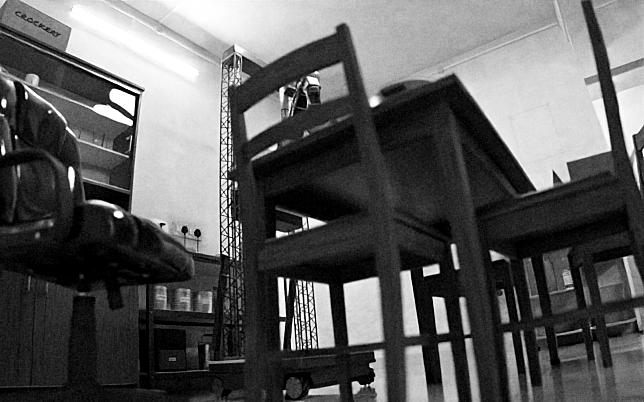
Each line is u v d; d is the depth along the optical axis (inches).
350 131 44.75
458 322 42.50
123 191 92.48
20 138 47.87
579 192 33.82
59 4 100.23
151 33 126.20
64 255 37.39
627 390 30.25
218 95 145.60
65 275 41.60
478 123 45.16
